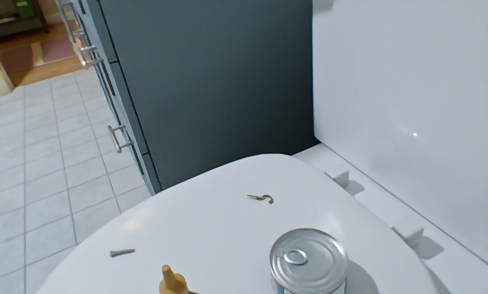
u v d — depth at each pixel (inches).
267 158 23.00
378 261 15.84
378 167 21.47
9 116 73.69
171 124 29.92
